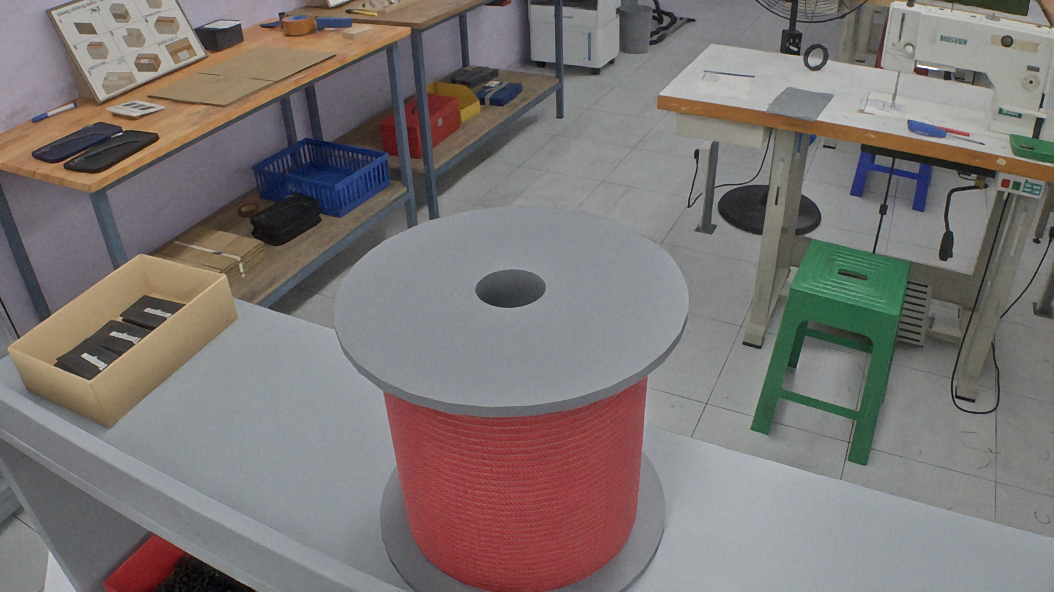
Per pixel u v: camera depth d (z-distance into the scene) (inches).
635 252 11.09
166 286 18.12
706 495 12.88
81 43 79.84
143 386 15.20
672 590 11.34
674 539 12.15
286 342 16.80
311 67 87.06
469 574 11.17
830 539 11.96
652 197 125.85
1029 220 71.48
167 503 11.74
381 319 9.89
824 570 11.47
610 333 9.51
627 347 9.27
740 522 12.37
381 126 119.68
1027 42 65.74
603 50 175.40
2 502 68.74
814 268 73.88
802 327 85.20
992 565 11.25
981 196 124.99
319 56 89.72
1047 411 80.45
